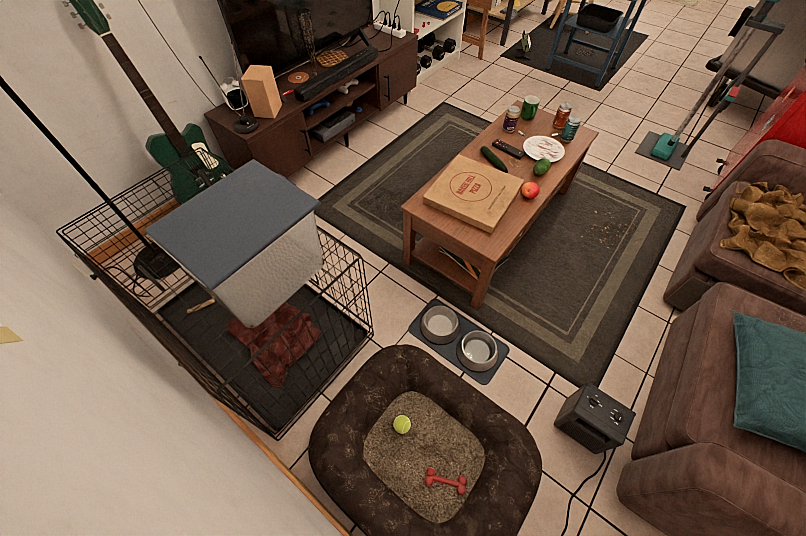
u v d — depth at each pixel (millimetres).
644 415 1481
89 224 1850
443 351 1708
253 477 877
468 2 2917
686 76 3073
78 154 1664
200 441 755
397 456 1400
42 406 364
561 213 2192
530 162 1813
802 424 1036
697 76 3073
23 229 1207
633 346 1728
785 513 902
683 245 2067
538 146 1872
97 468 350
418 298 1871
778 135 1784
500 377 1645
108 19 1458
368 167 2418
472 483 1357
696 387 1226
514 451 1313
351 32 2246
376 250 2034
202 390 1462
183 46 1774
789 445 1060
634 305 1843
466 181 1675
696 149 2540
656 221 2158
